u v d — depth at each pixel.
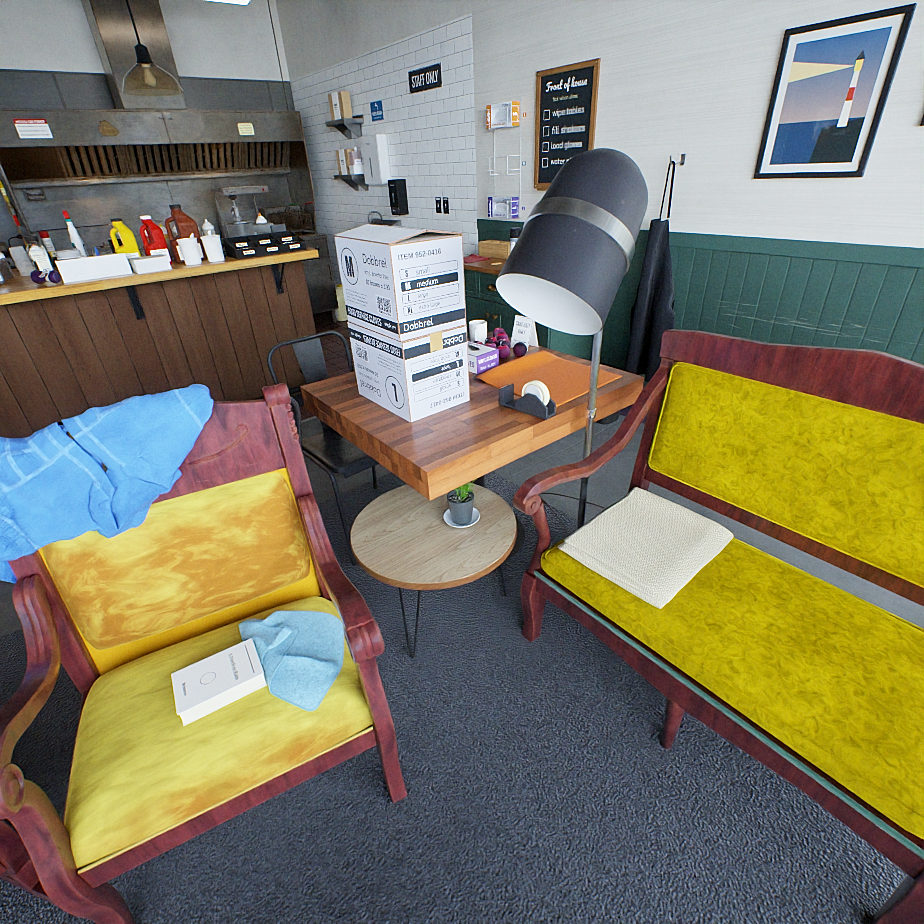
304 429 3.381
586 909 1.148
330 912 1.166
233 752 1.087
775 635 1.253
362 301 1.622
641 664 1.379
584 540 1.562
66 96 4.247
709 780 1.371
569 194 1.190
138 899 1.204
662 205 2.567
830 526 1.387
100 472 1.193
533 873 1.211
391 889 1.197
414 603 1.975
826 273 2.201
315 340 2.217
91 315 2.743
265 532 1.405
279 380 3.532
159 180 4.722
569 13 2.684
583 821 1.301
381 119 4.233
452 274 1.543
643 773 1.394
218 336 3.180
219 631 1.360
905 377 1.214
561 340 3.125
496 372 1.953
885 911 1.045
